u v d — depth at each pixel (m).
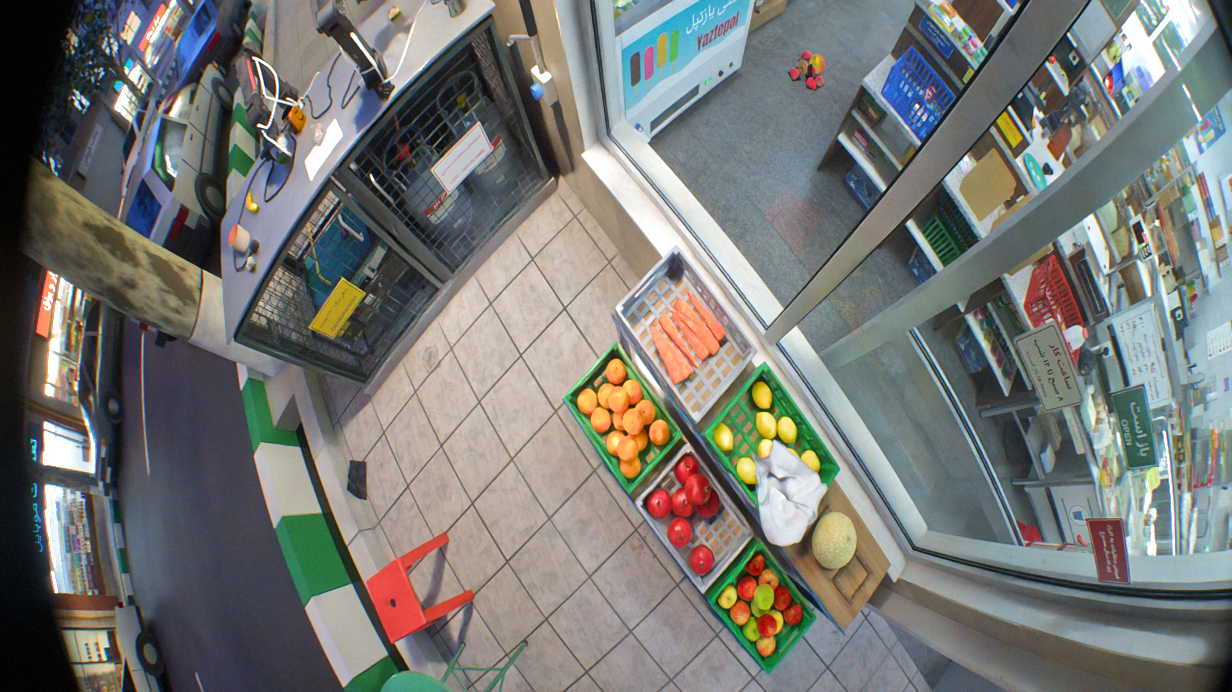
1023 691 0.423
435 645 1.564
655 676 1.566
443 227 1.727
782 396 1.076
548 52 1.116
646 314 1.189
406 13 1.050
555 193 2.061
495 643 1.587
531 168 1.983
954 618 0.828
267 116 0.720
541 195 1.988
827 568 1.028
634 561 1.686
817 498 0.971
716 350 1.128
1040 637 0.426
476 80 1.416
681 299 1.161
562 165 1.910
